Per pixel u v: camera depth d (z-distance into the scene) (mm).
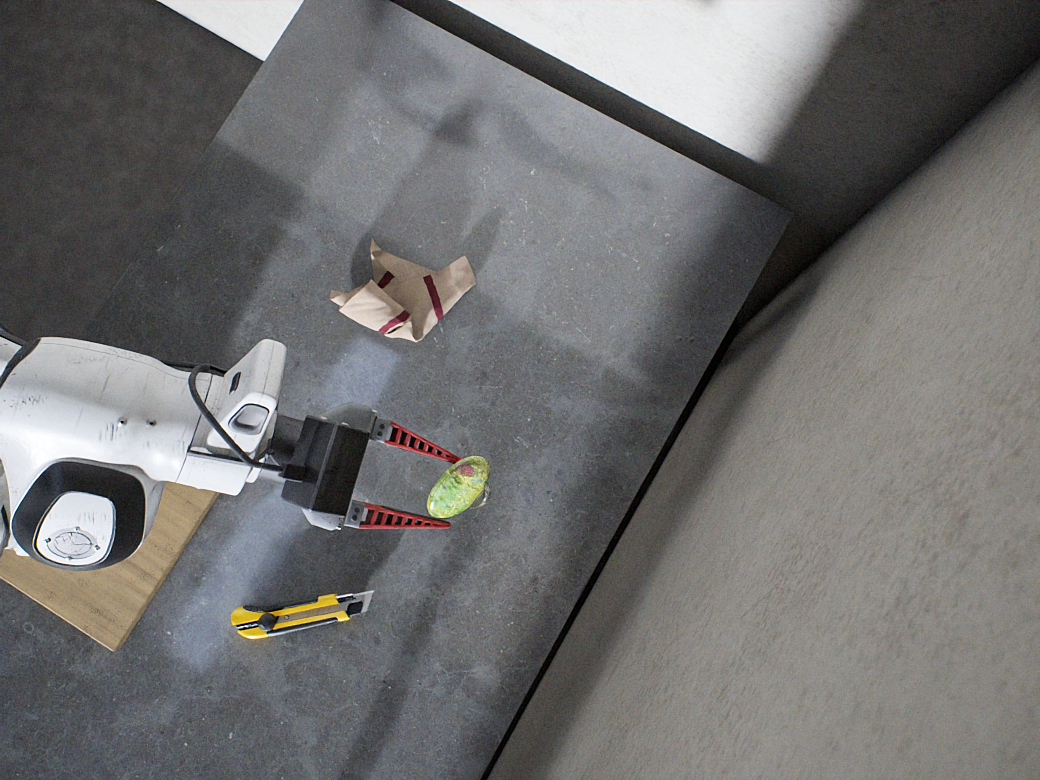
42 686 1013
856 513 480
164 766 989
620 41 992
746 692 491
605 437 1021
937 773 280
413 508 1021
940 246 630
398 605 1002
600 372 1035
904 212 824
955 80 752
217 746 989
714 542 802
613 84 1097
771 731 426
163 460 552
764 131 998
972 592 319
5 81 1964
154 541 1017
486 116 1102
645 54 988
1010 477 339
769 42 842
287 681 996
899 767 302
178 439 546
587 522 1005
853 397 621
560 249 1065
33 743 1003
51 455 531
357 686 990
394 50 1125
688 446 1446
